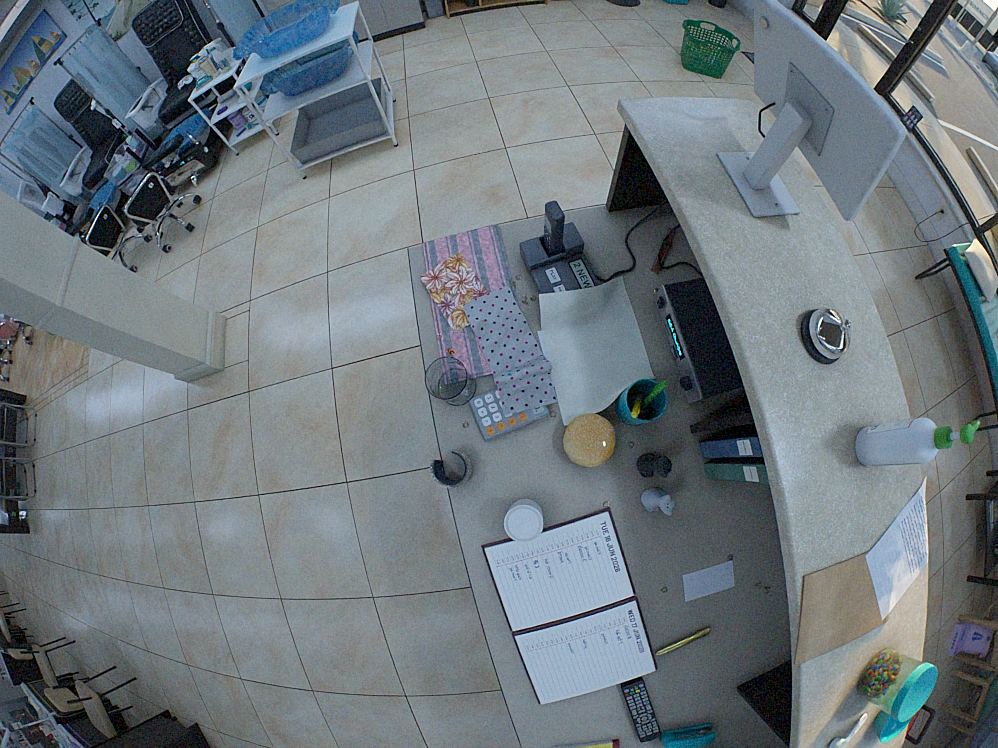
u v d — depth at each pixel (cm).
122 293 97.9
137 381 165.1
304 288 170.8
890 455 31.9
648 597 63.9
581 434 67.8
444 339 78.8
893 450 31.3
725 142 52.2
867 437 36.6
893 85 138.4
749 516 66.5
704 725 53.0
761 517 66.2
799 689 30.6
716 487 68.6
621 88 198.2
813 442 39.6
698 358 68.5
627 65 205.8
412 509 142.6
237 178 199.4
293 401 156.3
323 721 114.6
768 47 32.1
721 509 67.4
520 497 70.5
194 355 142.1
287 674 121.7
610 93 196.8
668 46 214.0
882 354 41.7
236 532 141.1
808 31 23.1
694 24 185.4
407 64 217.2
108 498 145.8
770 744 48.7
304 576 135.7
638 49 212.1
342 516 142.6
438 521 141.0
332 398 155.7
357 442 150.4
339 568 136.7
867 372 41.2
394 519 141.7
